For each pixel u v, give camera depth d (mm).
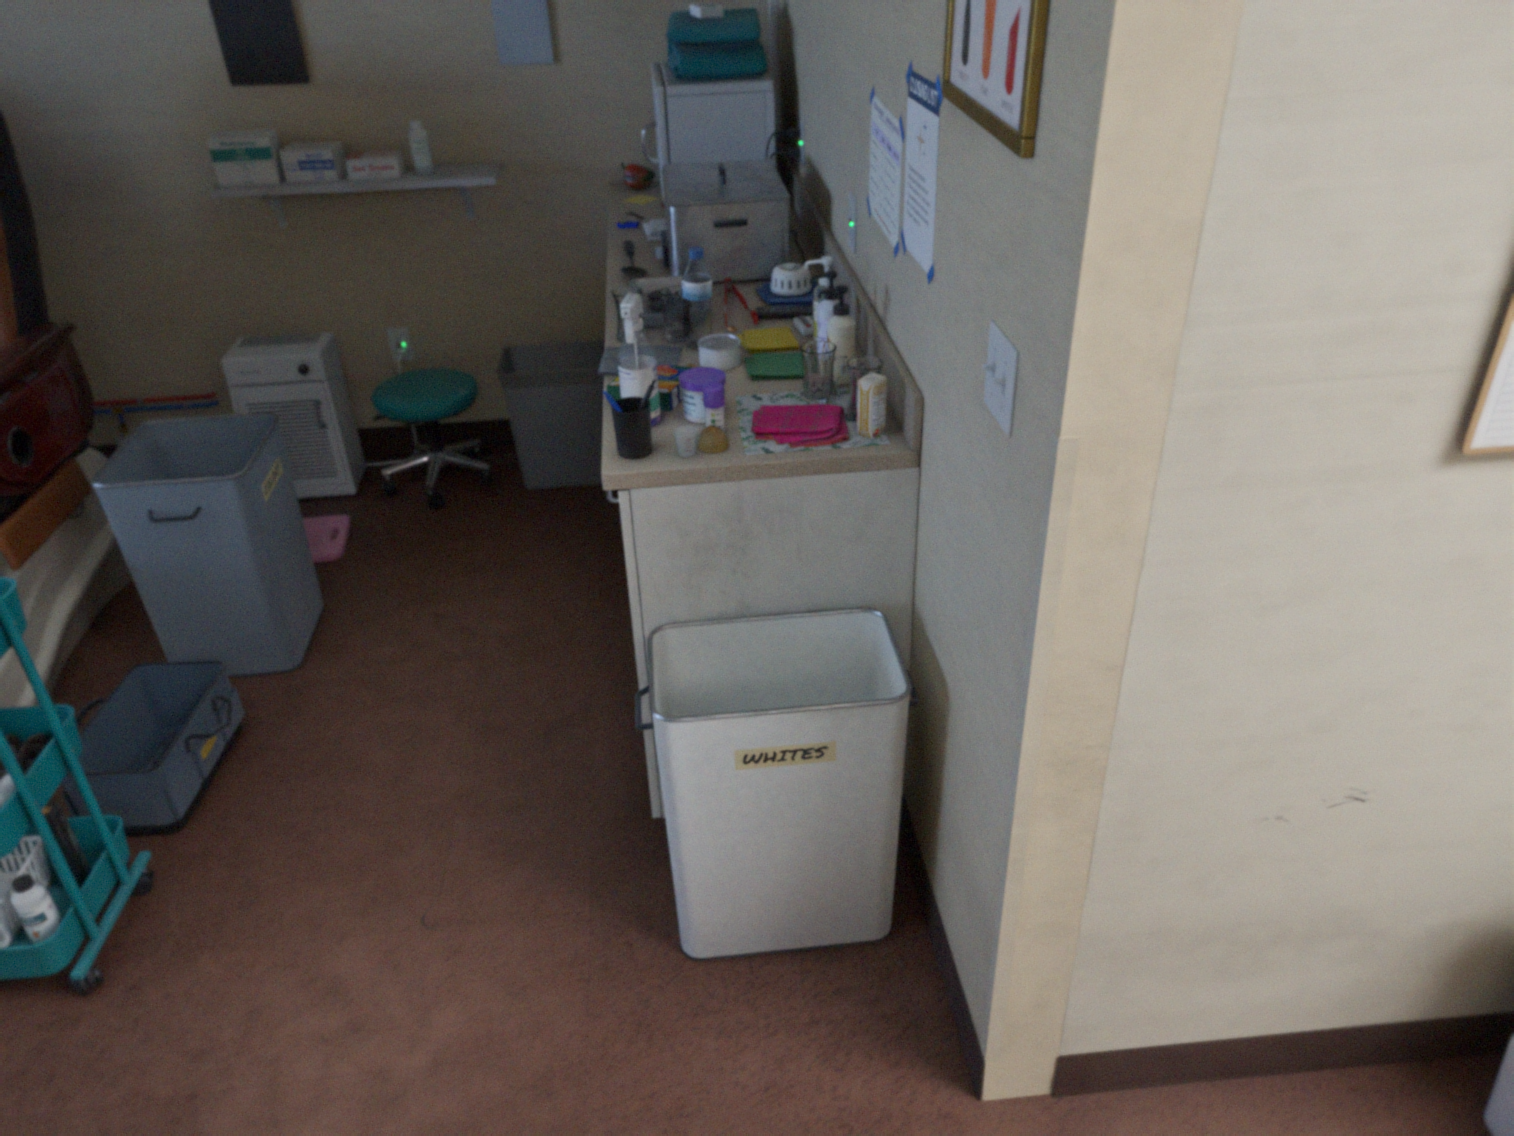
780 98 3554
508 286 3811
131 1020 2112
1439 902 1766
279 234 3654
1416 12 1081
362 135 3526
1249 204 1159
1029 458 1389
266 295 3749
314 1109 1949
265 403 3606
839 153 2565
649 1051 2017
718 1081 1965
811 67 2878
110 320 3743
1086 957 1755
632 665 2970
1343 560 1406
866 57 2185
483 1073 1993
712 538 2019
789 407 2091
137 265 3662
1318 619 1451
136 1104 1971
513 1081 1978
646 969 2163
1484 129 1145
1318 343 1248
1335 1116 1888
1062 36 1182
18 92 3380
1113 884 1674
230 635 2907
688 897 2082
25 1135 1933
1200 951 1773
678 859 2035
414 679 2948
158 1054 2050
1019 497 1441
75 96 3399
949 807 1978
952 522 1794
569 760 2666
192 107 3442
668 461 1965
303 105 3467
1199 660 1467
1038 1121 1890
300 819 2532
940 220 1725
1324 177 1153
